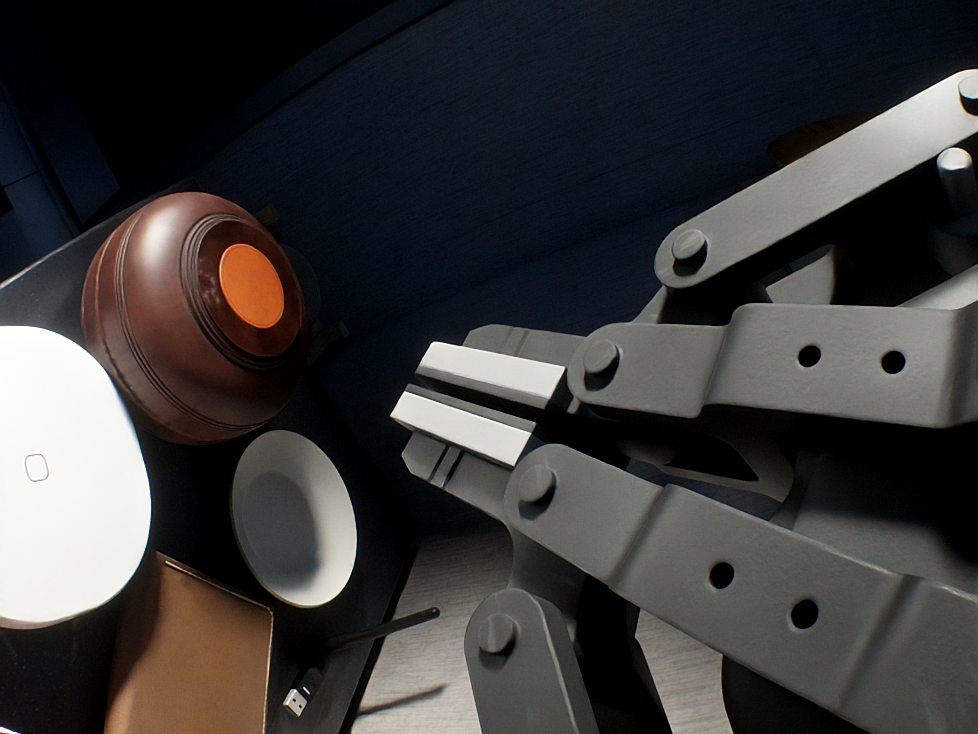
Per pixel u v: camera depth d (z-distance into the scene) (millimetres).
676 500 58
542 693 61
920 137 63
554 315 810
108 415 243
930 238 69
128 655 228
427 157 997
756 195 78
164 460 308
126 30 954
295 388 320
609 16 833
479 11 864
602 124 919
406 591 474
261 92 974
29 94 1048
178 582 269
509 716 62
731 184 923
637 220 982
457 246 1066
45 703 189
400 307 1144
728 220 80
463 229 1048
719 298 80
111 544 222
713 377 64
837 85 804
